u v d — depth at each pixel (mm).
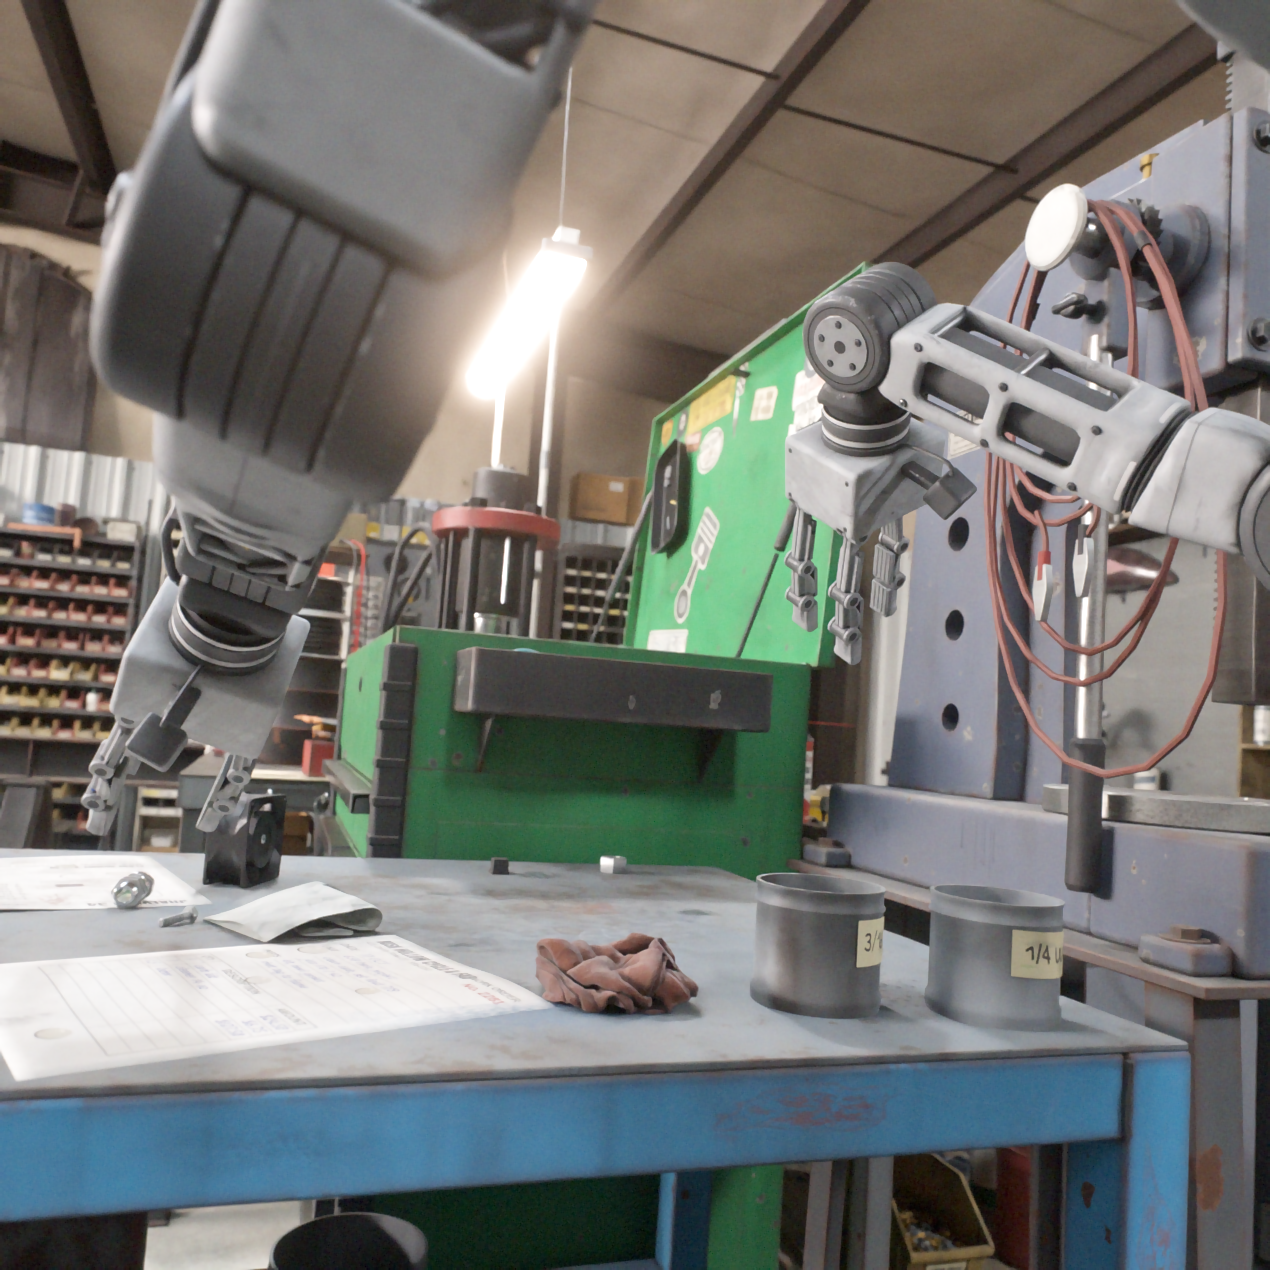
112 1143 445
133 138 5799
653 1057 535
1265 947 762
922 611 1311
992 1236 1616
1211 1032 751
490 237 262
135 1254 777
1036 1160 1297
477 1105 496
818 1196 1180
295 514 354
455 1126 492
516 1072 503
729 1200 1343
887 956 833
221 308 249
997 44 4054
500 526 2513
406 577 6669
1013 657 1173
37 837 3980
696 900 1045
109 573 6058
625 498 7151
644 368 7213
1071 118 4417
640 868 1255
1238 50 316
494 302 6980
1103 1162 630
